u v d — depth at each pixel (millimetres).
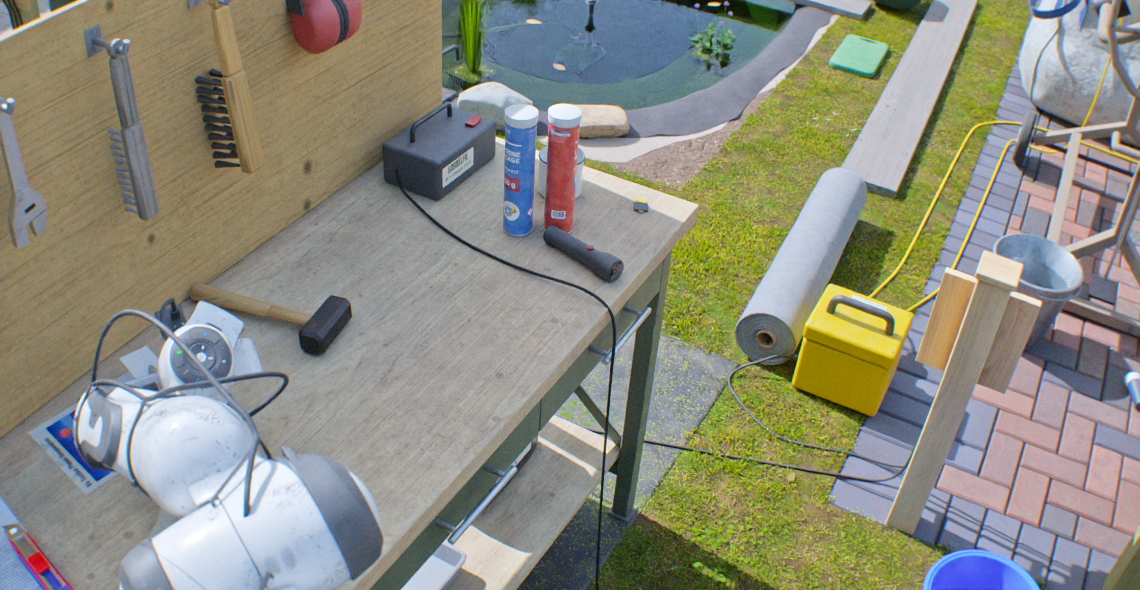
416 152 1903
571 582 2259
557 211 1817
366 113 1940
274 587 740
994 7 5303
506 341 1614
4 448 1371
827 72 4439
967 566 2011
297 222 1859
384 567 1282
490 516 2149
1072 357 2917
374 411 1479
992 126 4126
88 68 1327
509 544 2090
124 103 1331
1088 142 4072
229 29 1452
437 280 1734
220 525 748
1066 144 4050
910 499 2317
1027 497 2462
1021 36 4987
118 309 1532
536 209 1916
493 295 1706
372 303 1678
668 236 1859
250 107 1524
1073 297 2774
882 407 2739
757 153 3835
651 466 2554
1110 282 2966
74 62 1301
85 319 1474
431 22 2023
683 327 2995
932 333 2159
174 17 1435
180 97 1503
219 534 742
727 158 3795
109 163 1421
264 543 742
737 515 2427
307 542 753
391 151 1921
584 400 2309
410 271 1751
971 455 2588
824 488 2499
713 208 3517
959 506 2444
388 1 1877
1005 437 2642
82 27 1292
